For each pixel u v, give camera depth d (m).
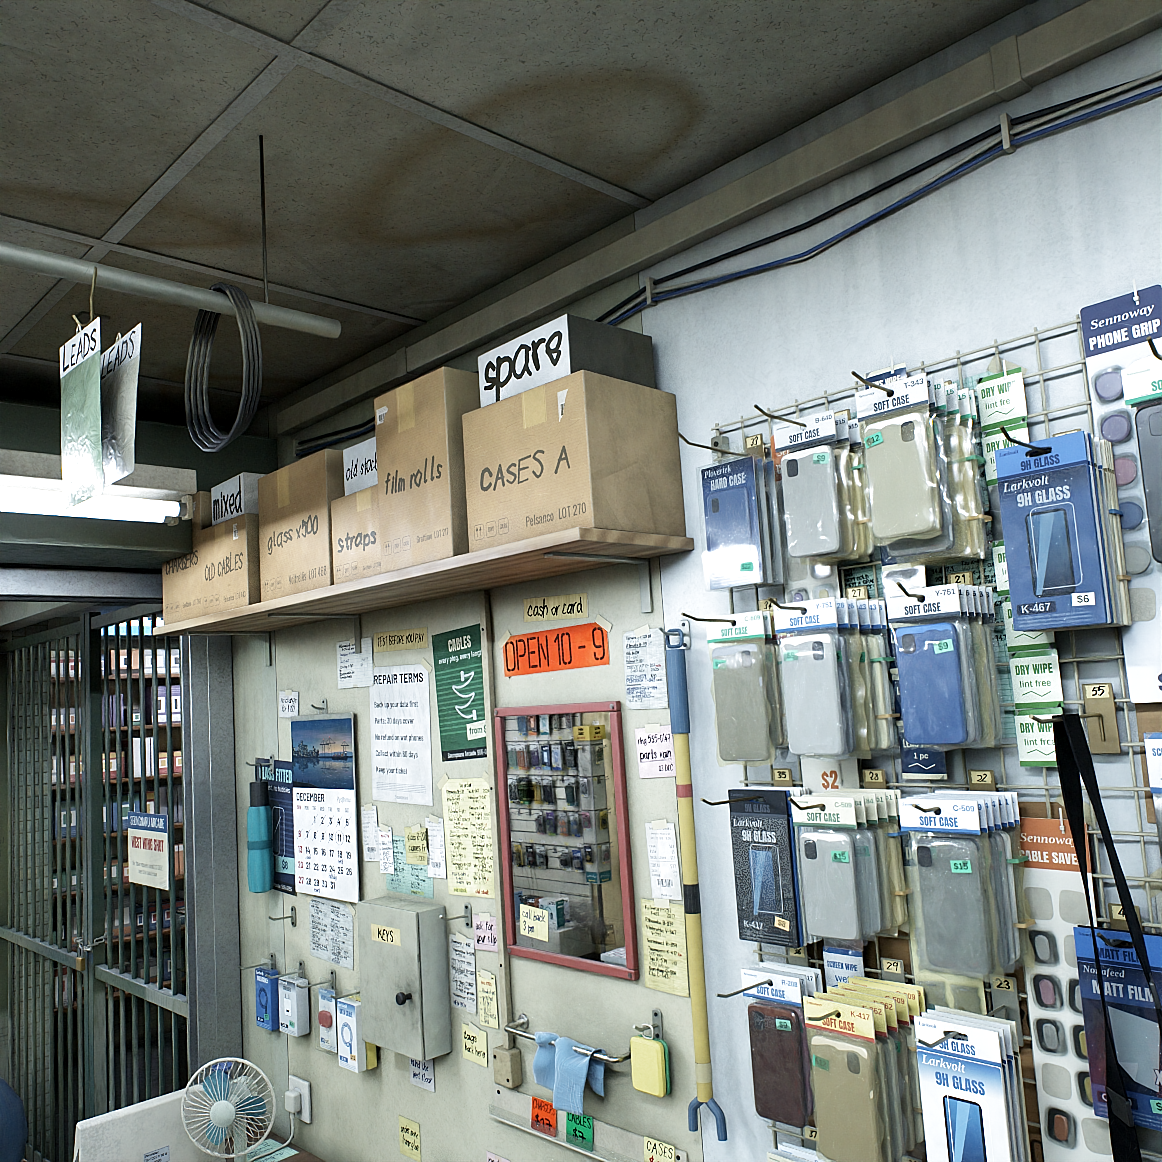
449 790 1.896
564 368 1.418
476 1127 1.811
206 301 1.233
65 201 1.457
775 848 1.271
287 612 2.009
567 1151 1.642
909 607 1.114
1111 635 1.075
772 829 1.275
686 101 1.309
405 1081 1.971
